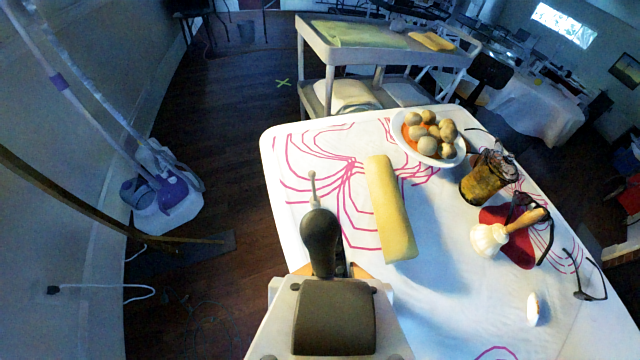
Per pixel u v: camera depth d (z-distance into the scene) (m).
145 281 0.595
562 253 0.415
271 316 0.065
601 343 0.273
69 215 0.382
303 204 0.341
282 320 0.065
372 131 0.511
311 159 0.406
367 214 0.362
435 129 0.483
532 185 0.557
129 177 0.780
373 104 0.886
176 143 1.073
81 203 0.285
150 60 1.101
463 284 0.318
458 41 2.364
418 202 0.407
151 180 0.651
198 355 0.520
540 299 0.324
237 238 0.871
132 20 0.831
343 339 0.055
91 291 0.379
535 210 0.273
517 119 1.504
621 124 4.127
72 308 0.285
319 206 0.338
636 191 1.642
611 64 3.925
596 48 4.134
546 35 5.281
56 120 0.361
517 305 0.308
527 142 2.359
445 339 0.254
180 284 0.654
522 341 0.265
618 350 0.262
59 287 0.242
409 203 0.400
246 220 0.941
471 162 0.539
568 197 1.862
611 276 1.063
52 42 0.181
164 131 1.096
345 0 3.711
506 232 0.327
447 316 0.277
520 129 1.536
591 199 2.014
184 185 0.774
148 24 1.037
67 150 0.410
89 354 0.266
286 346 0.052
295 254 0.286
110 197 0.613
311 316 0.058
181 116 1.219
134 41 0.881
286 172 0.371
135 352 0.420
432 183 0.451
